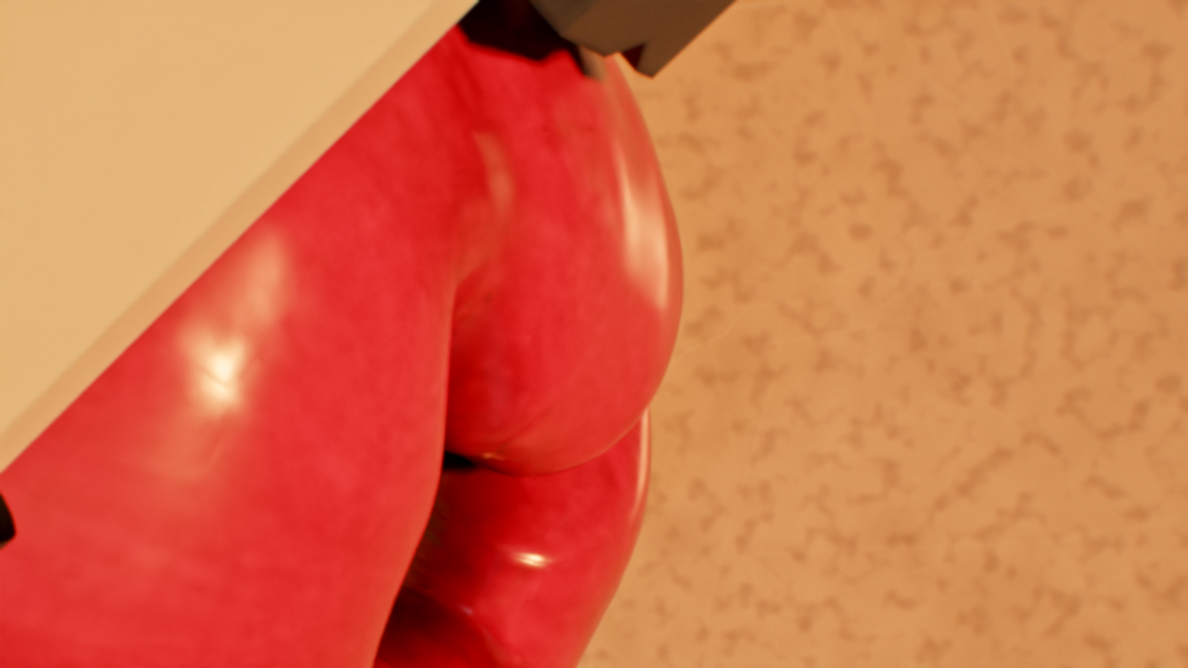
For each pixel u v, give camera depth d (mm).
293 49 97
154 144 96
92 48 89
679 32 148
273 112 100
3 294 98
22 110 89
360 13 98
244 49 95
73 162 94
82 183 95
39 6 85
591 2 138
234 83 96
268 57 96
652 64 149
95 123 93
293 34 96
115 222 99
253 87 97
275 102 99
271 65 97
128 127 94
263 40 95
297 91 100
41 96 89
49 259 98
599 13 139
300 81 99
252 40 95
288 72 98
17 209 94
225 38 94
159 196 100
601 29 141
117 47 90
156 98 94
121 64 91
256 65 96
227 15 92
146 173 98
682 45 150
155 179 98
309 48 98
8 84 87
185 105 95
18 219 94
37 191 94
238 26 93
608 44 143
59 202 95
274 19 95
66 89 90
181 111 96
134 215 99
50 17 86
